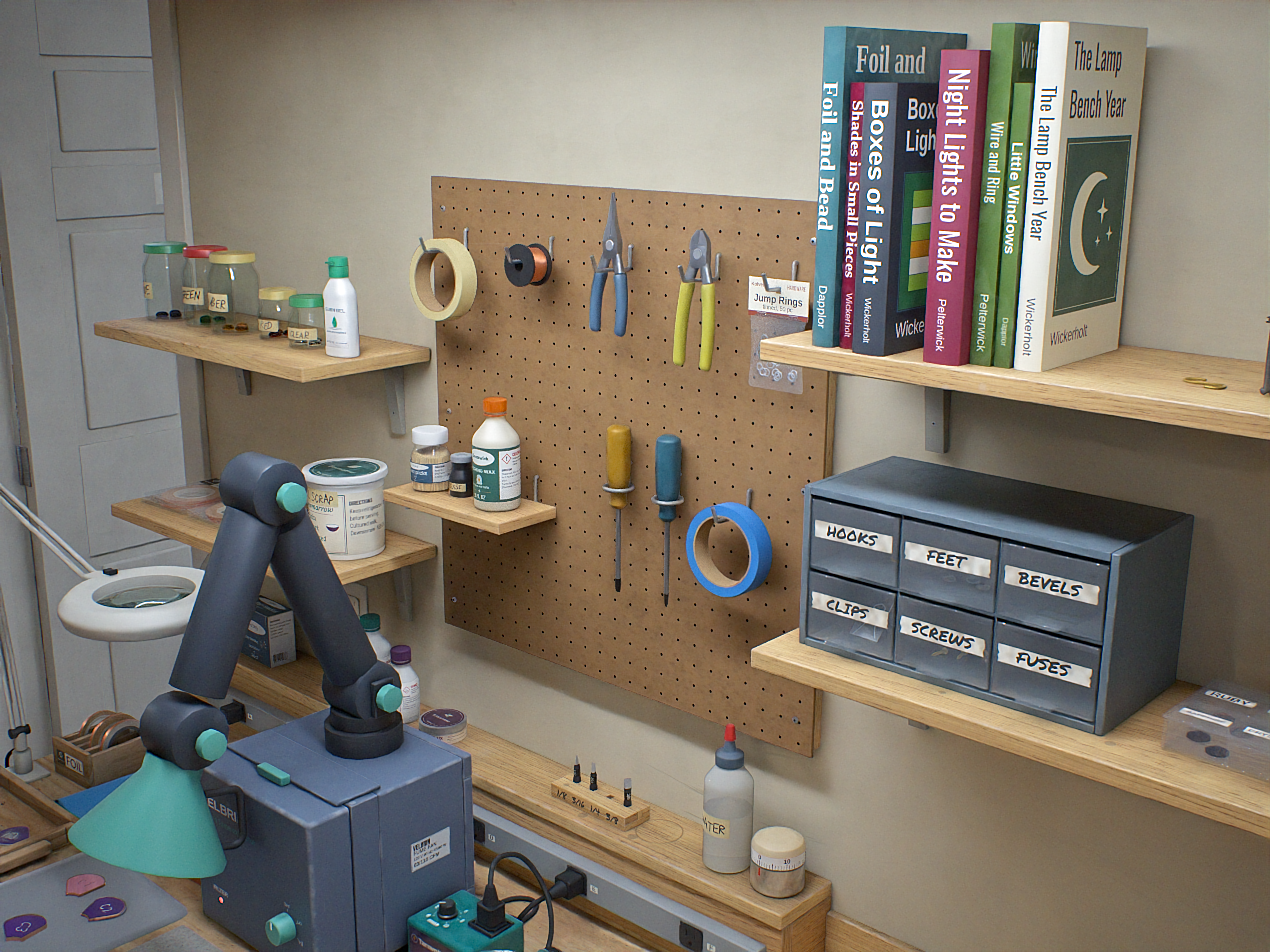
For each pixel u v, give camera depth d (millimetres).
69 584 3245
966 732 1231
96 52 3069
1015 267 1148
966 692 1274
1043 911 1462
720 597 1640
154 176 3218
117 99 3126
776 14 1469
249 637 2263
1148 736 1195
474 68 1781
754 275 1519
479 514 1751
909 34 1261
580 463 1751
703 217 1550
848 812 1609
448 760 1719
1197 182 1219
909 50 1265
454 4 1782
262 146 2111
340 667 1688
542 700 1928
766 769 1680
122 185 3167
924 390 1417
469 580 1940
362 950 1661
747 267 1523
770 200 1486
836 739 1600
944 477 1378
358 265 2013
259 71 2081
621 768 1848
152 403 3322
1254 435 1019
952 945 1548
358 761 1715
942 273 1168
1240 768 1140
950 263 1162
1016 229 1141
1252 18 1164
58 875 1875
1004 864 1483
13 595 3190
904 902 1581
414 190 1901
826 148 1220
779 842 1601
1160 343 1267
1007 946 1500
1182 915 1360
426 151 1870
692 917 1651
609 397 1697
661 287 1609
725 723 1673
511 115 1753
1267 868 1295
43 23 2974
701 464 1620
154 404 3326
